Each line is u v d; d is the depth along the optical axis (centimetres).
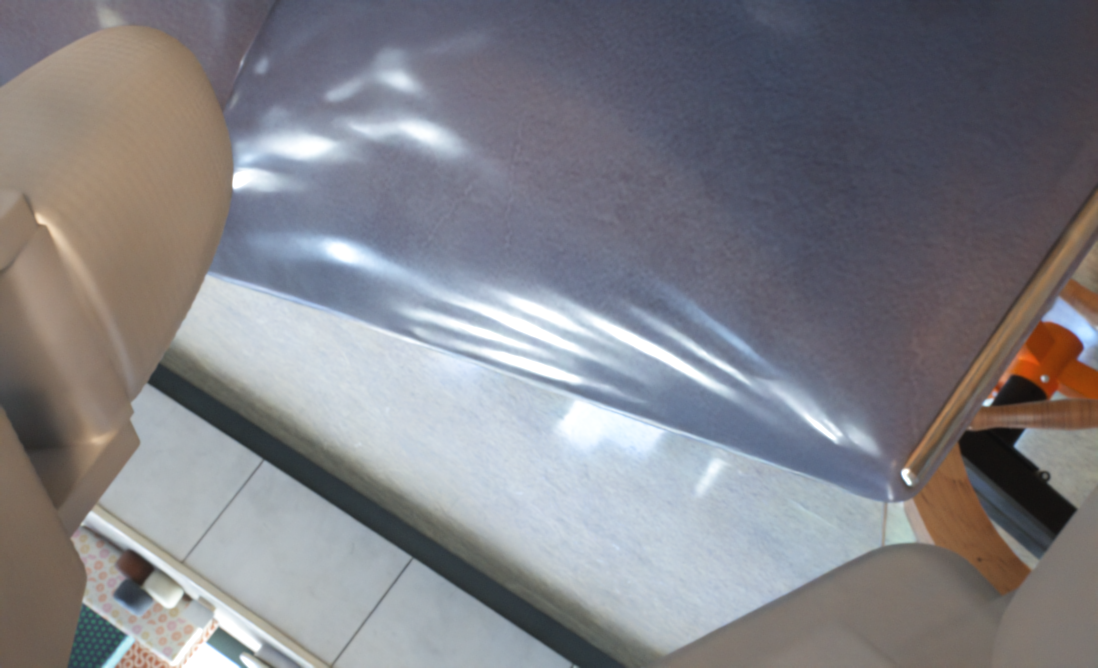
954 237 94.8
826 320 95.0
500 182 109.2
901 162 96.7
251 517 629.3
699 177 100.9
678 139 102.2
